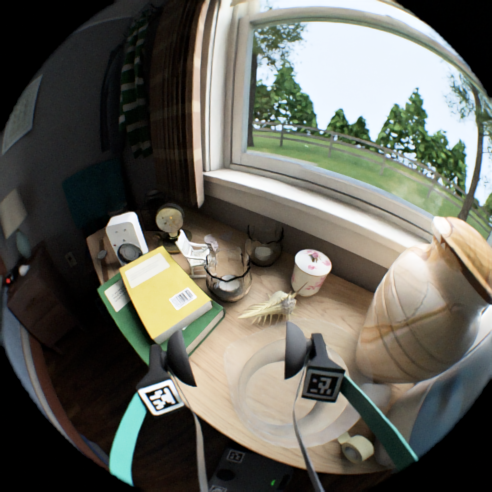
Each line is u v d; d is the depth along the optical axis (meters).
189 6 0.111
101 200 0.830
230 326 0.281
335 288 0.355
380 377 0.137
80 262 0.871
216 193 0.499
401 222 0.294
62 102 0.300
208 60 0.281
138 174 0.833
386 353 0.123
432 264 0.111
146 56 0.368
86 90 0.412
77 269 0.852
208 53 0.267
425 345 0.080
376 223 0.295
